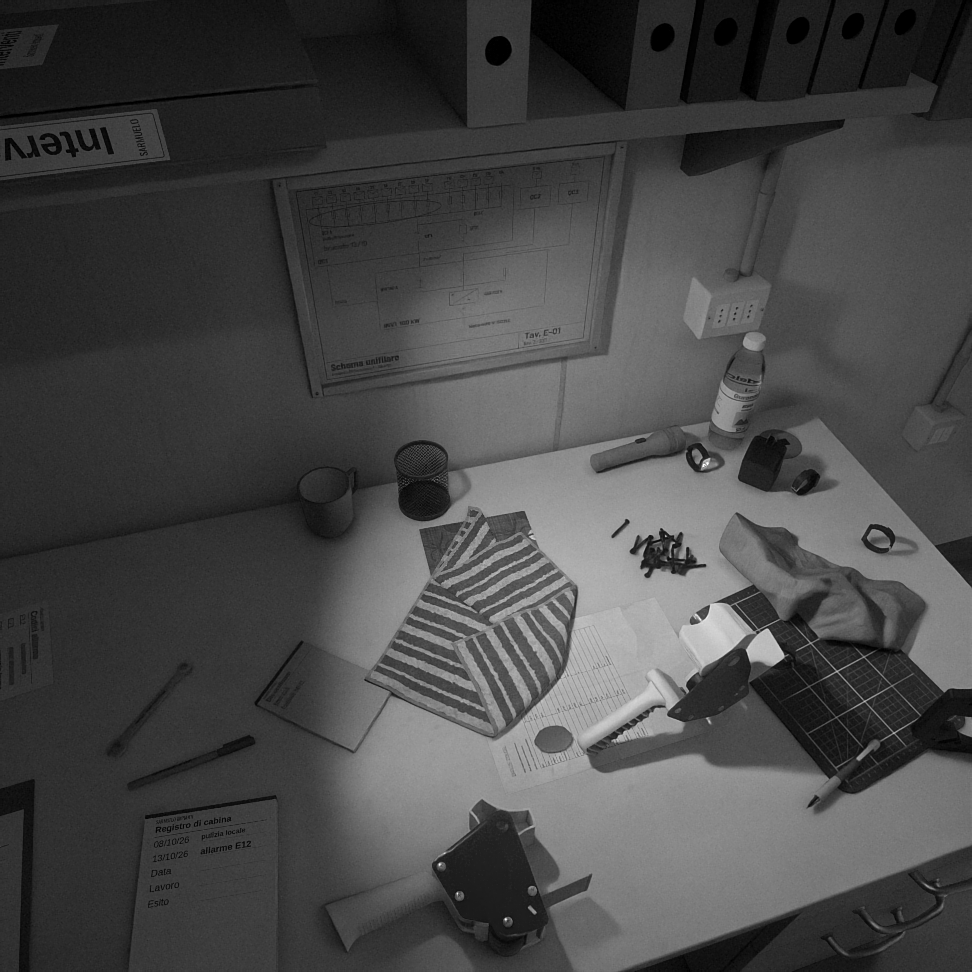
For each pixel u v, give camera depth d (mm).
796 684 997
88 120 522
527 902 757
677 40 613
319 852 848
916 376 1473
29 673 1002
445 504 1221
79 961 767
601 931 794
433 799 892
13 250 853
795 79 660
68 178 558
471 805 887
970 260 1293
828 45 651
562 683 1000
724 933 792
